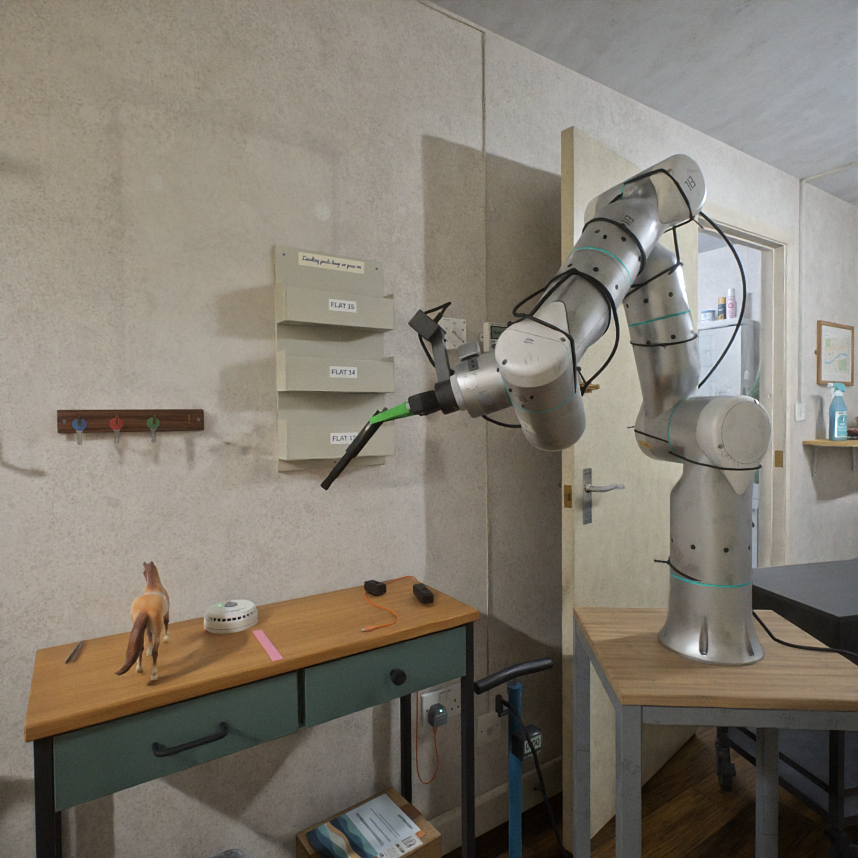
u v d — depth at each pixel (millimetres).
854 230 2975
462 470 1554
